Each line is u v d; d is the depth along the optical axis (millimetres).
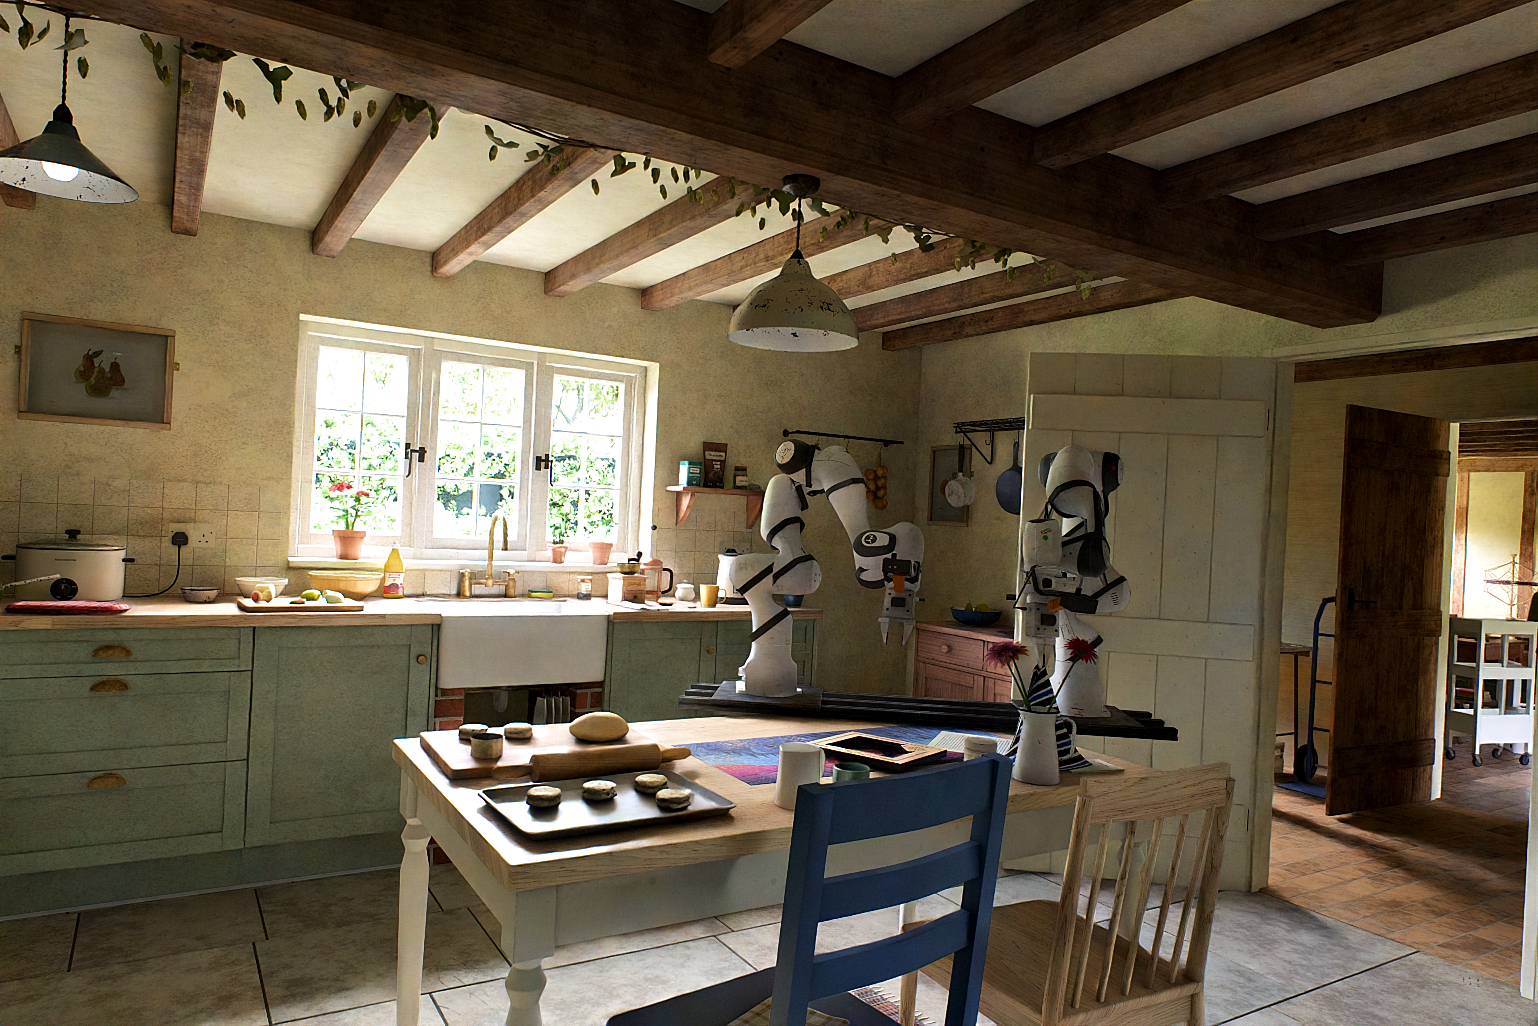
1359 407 4739
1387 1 1756
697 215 3030
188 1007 2478
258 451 3692
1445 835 4533
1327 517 5640
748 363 4781
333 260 3808
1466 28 1900
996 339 4868
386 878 3386
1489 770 5945
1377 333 3338
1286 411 3714
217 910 3059
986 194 2386
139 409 3487
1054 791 2033
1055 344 4544
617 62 1886
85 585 3132
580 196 3191
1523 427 7066
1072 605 2147
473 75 1773
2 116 2606
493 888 1634
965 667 4412
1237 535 3640
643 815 1709
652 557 4323
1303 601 5738
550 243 3776
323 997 2561
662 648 3948
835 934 3111
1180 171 2651
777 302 2112
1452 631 6182
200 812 3123
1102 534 2344
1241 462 3639
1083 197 2562
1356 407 4728
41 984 2555
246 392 3666
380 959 2788
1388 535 4880
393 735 3421
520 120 1969
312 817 3293
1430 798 5154
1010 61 1922
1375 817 4777
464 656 3503
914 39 2051
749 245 3666
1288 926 3362
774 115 2070
